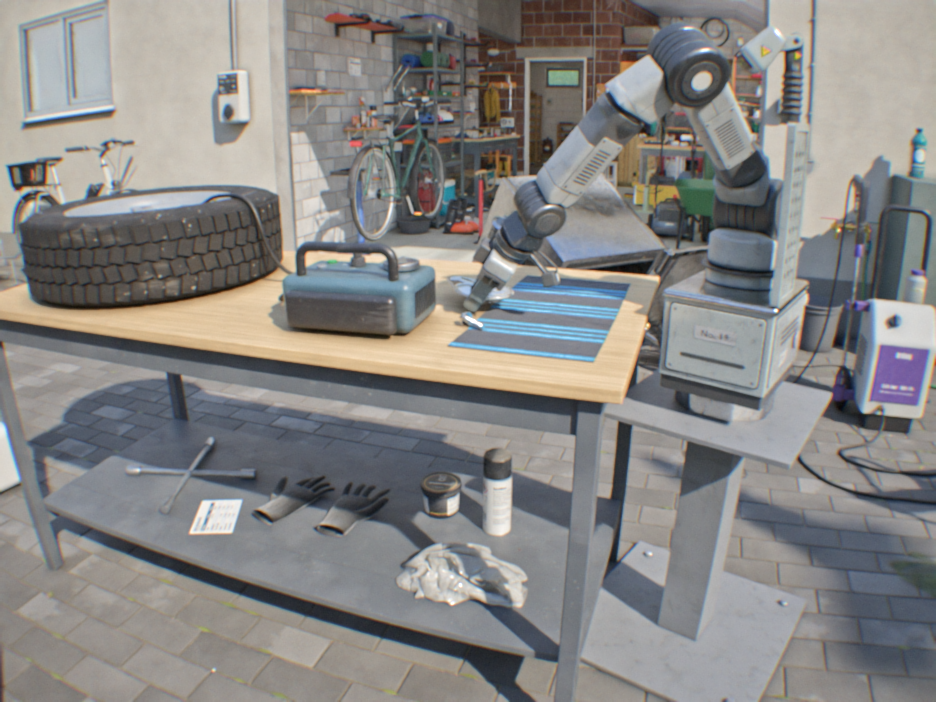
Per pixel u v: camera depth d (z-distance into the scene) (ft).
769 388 3.718
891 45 9.567
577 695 4.243
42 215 4.357
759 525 6.068
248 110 13.876
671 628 4.731
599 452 3.217
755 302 3.567
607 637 4.720
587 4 32.417
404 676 4.451
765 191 3.619
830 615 4.798
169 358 3.950
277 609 5.078
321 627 4.901
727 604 4.981
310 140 16.919
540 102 48.863
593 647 4.627
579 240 8.228
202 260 4.379
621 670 4.391
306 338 3.660
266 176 14.332
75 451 7.467
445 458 7.495
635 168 34.479
